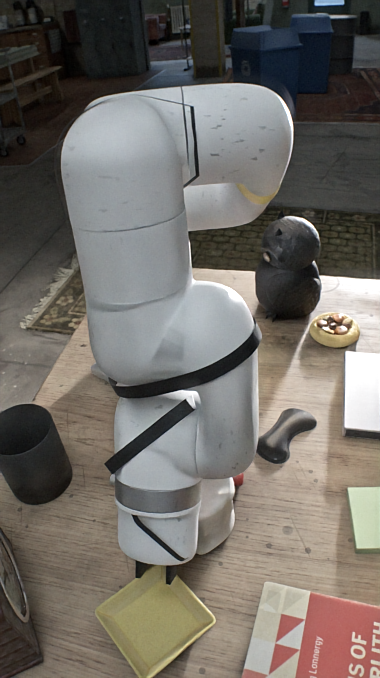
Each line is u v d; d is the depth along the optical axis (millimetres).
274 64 4230
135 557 417
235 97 351
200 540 498
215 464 382
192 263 2575
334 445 600
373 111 4765
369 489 532
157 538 400
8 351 2127
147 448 392
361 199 3071
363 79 6085
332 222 2830
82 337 814
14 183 3847
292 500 545
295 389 682
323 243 2640
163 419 387
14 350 2129
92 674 414
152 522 407
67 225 3095
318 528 514
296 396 671
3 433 569
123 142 277
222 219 568
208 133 351
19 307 2395
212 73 6698
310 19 5003
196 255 2638
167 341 332
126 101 310
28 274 2645
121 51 7172
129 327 331
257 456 598
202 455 381
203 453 380
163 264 317
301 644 389
